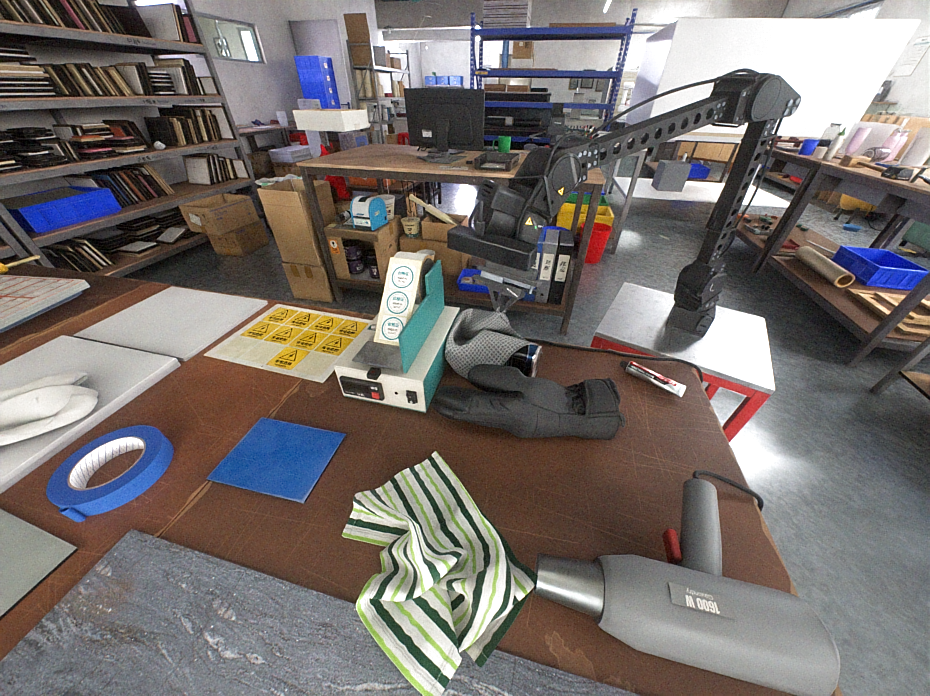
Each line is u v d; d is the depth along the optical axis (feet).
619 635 0.928
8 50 5.711
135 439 1.497
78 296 2.687
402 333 1.487
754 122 1.965
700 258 2.580
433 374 1.750
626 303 3.339
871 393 5.319
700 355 2.681
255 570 1.160
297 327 2.361
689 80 10.122
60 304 2.579
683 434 1.655
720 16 23.351
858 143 7.508
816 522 3.673
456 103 6.104
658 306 3.300
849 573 3.270
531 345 1.840
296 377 1.951
